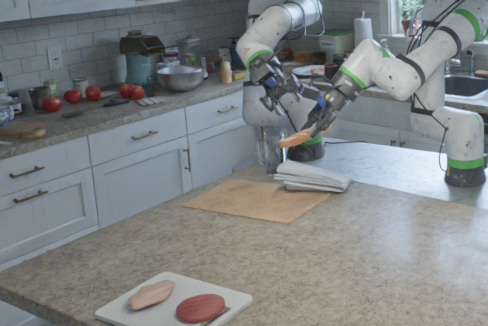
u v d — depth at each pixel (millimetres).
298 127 2585
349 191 2155
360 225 1907
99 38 3616
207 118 3519
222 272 1658
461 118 2307
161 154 3289
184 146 3406
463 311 1473
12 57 3240
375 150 2723
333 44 4117
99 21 3607
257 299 1535
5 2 2898
